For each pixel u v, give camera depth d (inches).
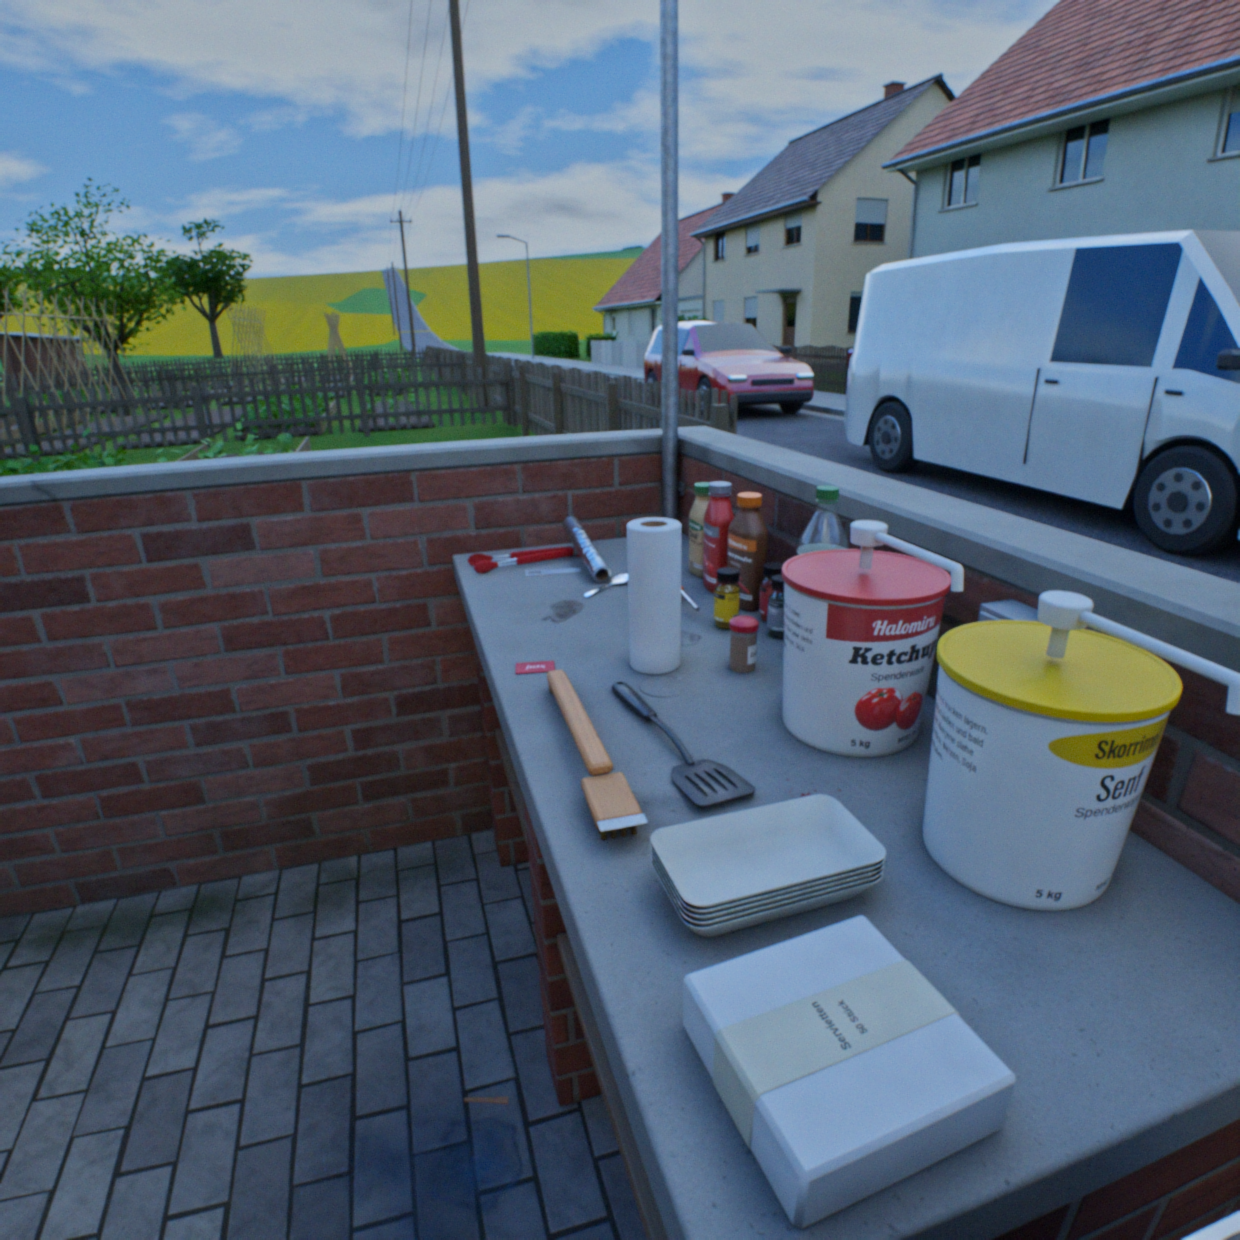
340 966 67.09
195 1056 58.12
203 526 65.80
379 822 81.02
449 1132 52.42
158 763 71.71
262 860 78.58
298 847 79.25
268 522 67.29
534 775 35.69
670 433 73.51
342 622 72.38
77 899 74.01
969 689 25.56
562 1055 52.20
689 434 74.78
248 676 71.53
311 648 72.41
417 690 77.18
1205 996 22.57
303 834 78.95
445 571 73.70
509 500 73.13
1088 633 28.90
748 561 54.08
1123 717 22.88
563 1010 50.68
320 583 70.53
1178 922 25.57
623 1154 34.88
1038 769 24.38
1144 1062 20.59
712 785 34.02
